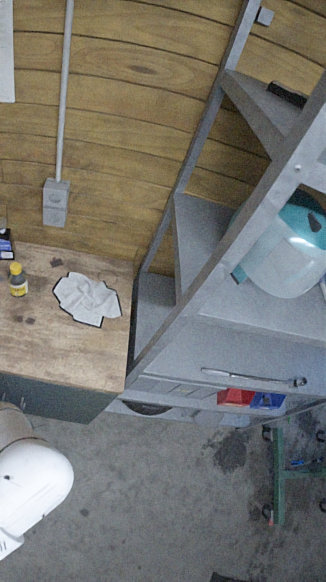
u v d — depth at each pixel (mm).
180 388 1163
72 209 958
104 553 1258
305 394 932
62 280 1018
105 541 1292
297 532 1298
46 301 986
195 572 1204
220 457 1559
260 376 952
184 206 764
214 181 756
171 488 1458
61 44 507
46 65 555
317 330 595
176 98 577
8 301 974
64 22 461
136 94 590
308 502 1397
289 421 1677
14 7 437
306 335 584
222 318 584
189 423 1662
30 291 1001
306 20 336
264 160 652
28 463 329
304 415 1717
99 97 613
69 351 903
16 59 546
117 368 888
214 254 461
